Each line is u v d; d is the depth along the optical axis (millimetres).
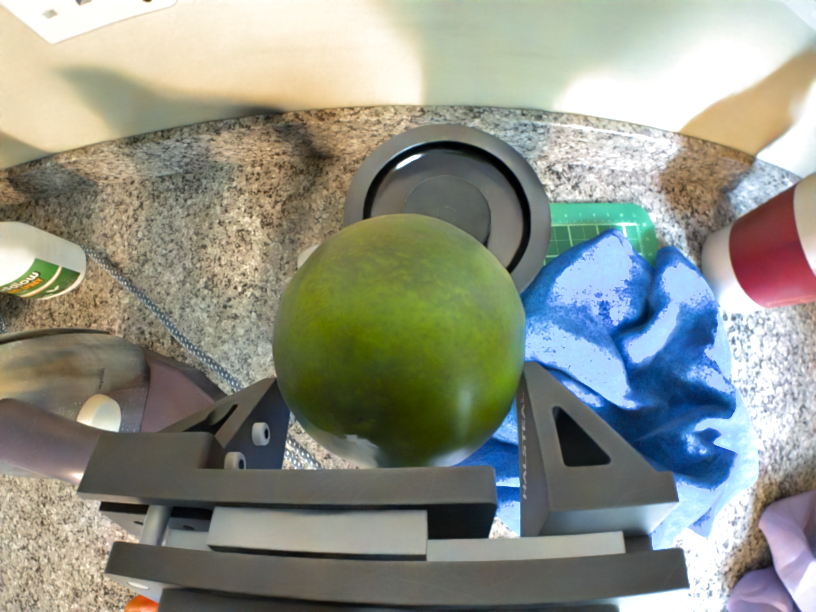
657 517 85
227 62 243
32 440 196
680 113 208
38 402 232
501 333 93
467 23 189
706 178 259
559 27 173
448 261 94
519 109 261
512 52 206
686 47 144
